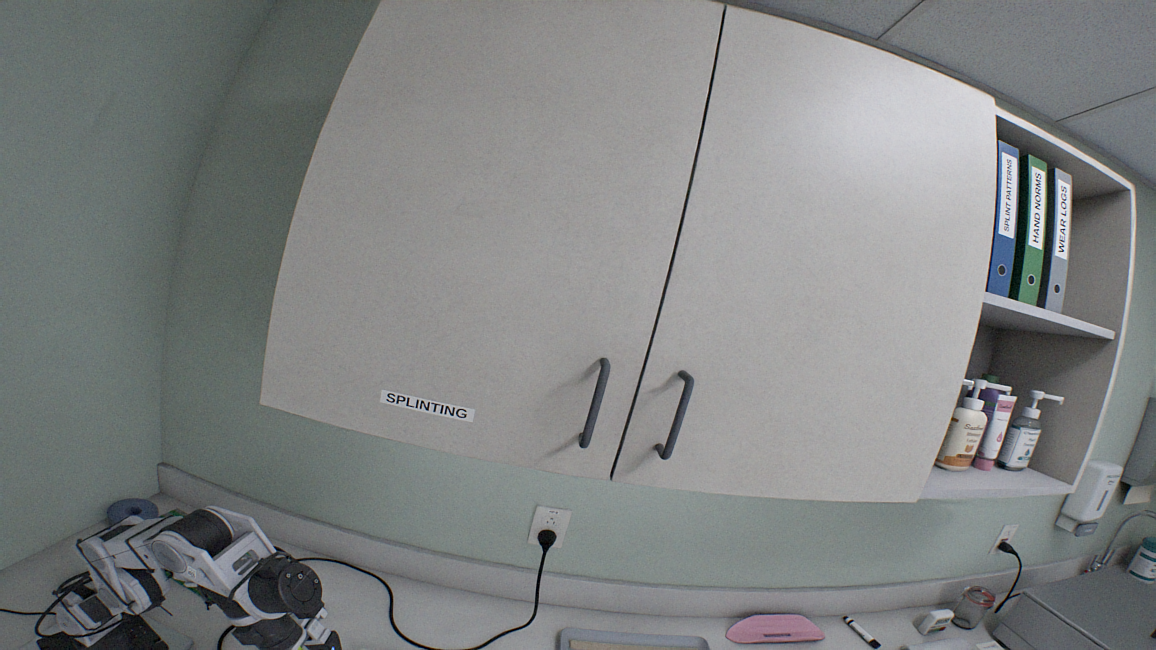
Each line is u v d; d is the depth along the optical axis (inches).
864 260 17.97
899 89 17.77
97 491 23.00
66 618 10.08
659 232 17.87
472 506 31.33
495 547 31.44
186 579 10.85
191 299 30.72
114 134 20.99
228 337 30.84
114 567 11.06
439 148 17.70
